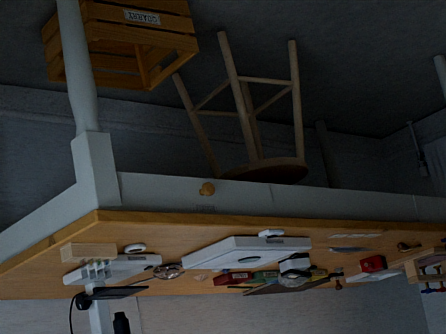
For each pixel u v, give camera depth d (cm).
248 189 192.4
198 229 178.0
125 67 237.3
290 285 237.1
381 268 250.3
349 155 348.7
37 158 258.6
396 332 324.8
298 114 244.5
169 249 194.1
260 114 316.5
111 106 281.6
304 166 236.1
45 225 188.8
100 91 276.1
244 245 187.6
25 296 229.8
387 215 221.3
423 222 229.8
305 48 261.6
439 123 337.6
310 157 334.1
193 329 266.8
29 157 257.1
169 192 178.3
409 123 347.2
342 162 345.5
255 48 257.6
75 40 179.9
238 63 267.4
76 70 177.2
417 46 269.2
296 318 294.8
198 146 299.6
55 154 262.9
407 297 337.5
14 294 224.5
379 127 350.5
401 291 336.5
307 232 198.0
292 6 232.2
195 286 253.7
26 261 186.5
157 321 260.1
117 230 168.8
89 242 175.9
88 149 169.5
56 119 267.0
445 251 254.6
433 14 245.9
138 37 208.0
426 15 246.2
